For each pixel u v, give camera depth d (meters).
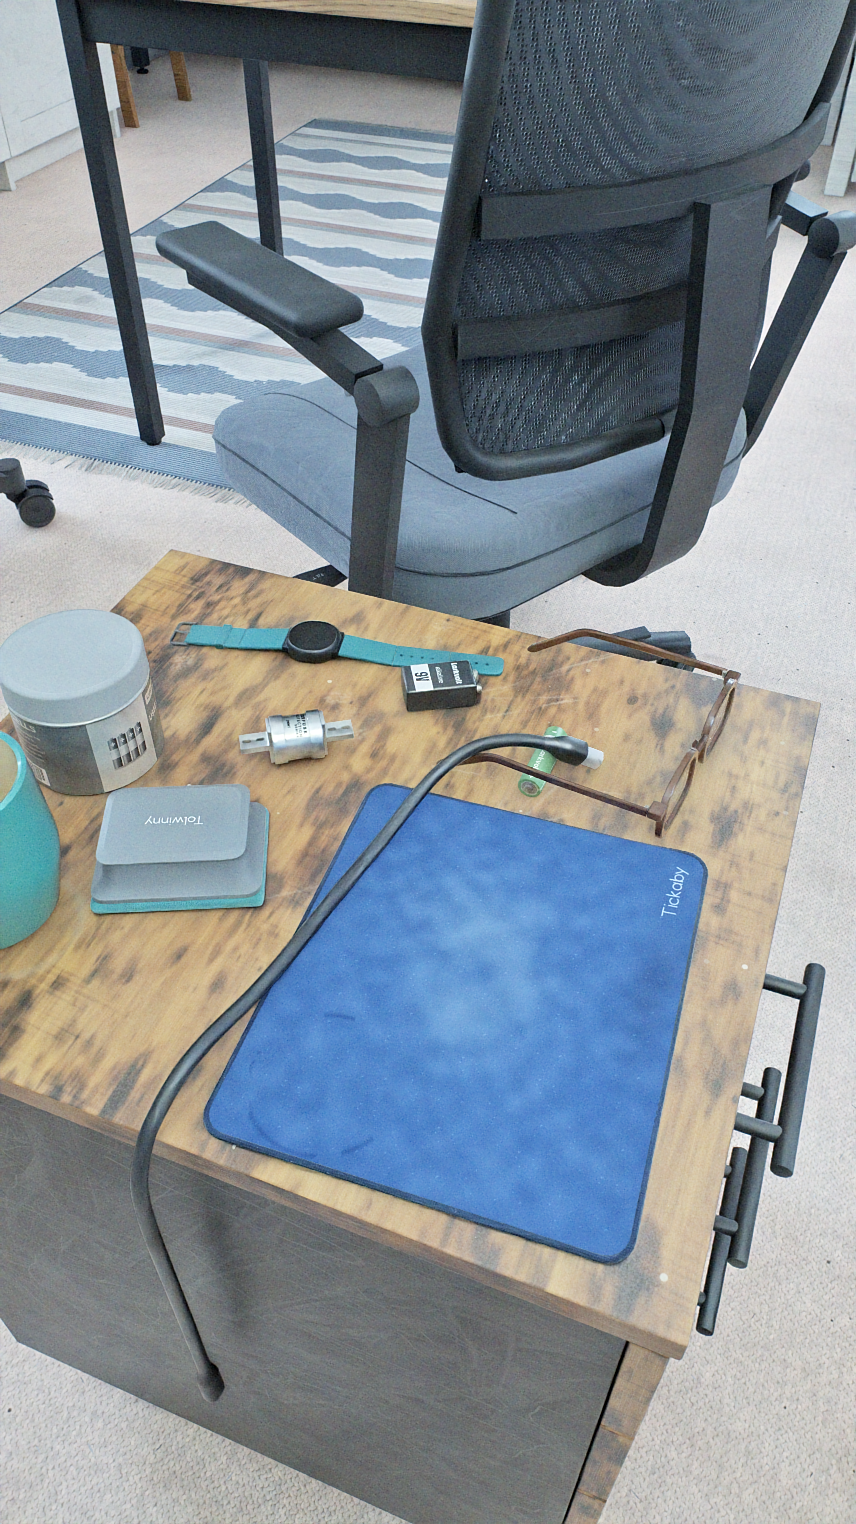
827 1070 1.173
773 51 0.841
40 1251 0.706
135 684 0.619
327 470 1.104
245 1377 0.727
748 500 1.980
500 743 0.638
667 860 0.608
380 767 0.664
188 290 2.621
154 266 2.724
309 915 0.581
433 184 3.170
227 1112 0.502
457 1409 0.608
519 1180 0.480
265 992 0.541
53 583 1.788
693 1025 0.539
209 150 3.399
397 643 0.749
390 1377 0.614
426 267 2.731
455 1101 0.506
